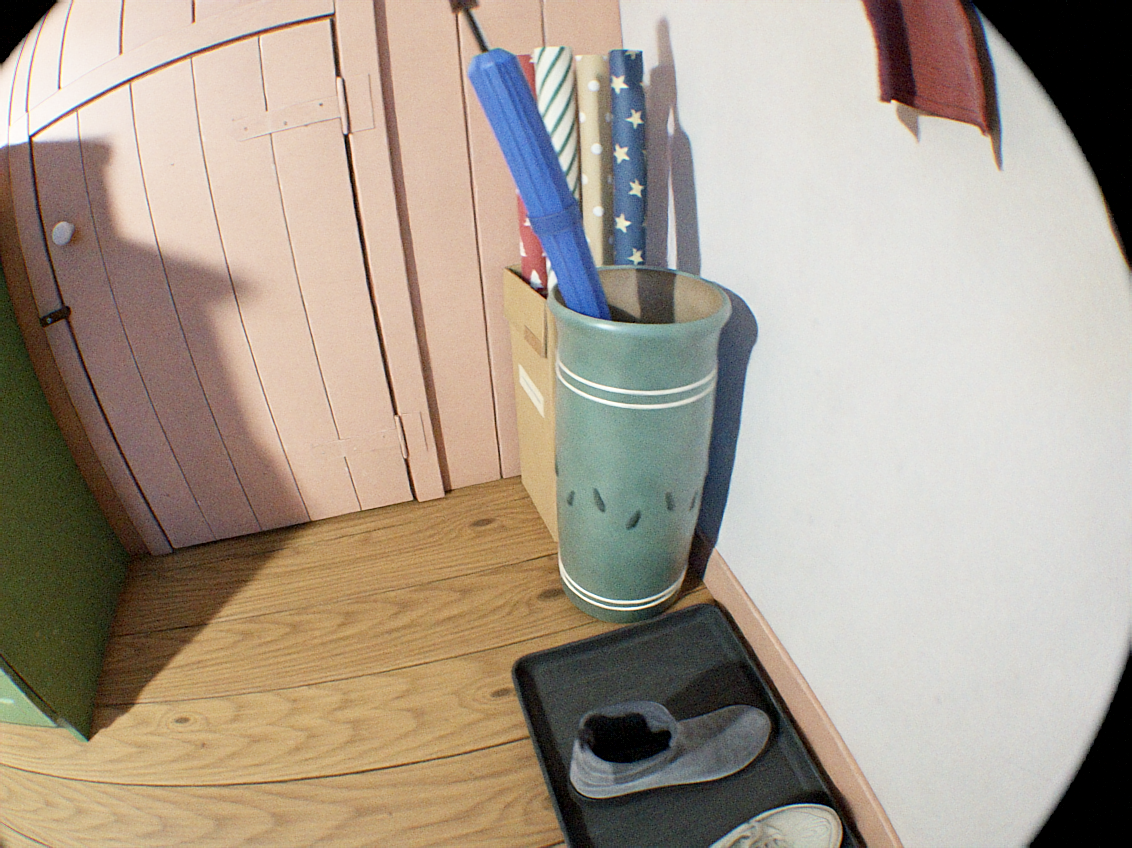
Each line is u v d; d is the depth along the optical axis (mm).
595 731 529
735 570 730
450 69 623
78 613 684
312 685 708
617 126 588
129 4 392
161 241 633
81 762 549
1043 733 210
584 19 611
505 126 413
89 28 381
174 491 865
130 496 842
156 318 693
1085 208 136
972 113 207
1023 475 262
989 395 287
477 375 916
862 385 429
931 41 202
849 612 492
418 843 523
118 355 702
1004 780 242
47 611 595
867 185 351
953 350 314
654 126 654
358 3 520
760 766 555
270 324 757
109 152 526
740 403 644
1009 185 208
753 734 553
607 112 649
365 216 706
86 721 599
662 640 732
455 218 756
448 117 665
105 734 602
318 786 581
